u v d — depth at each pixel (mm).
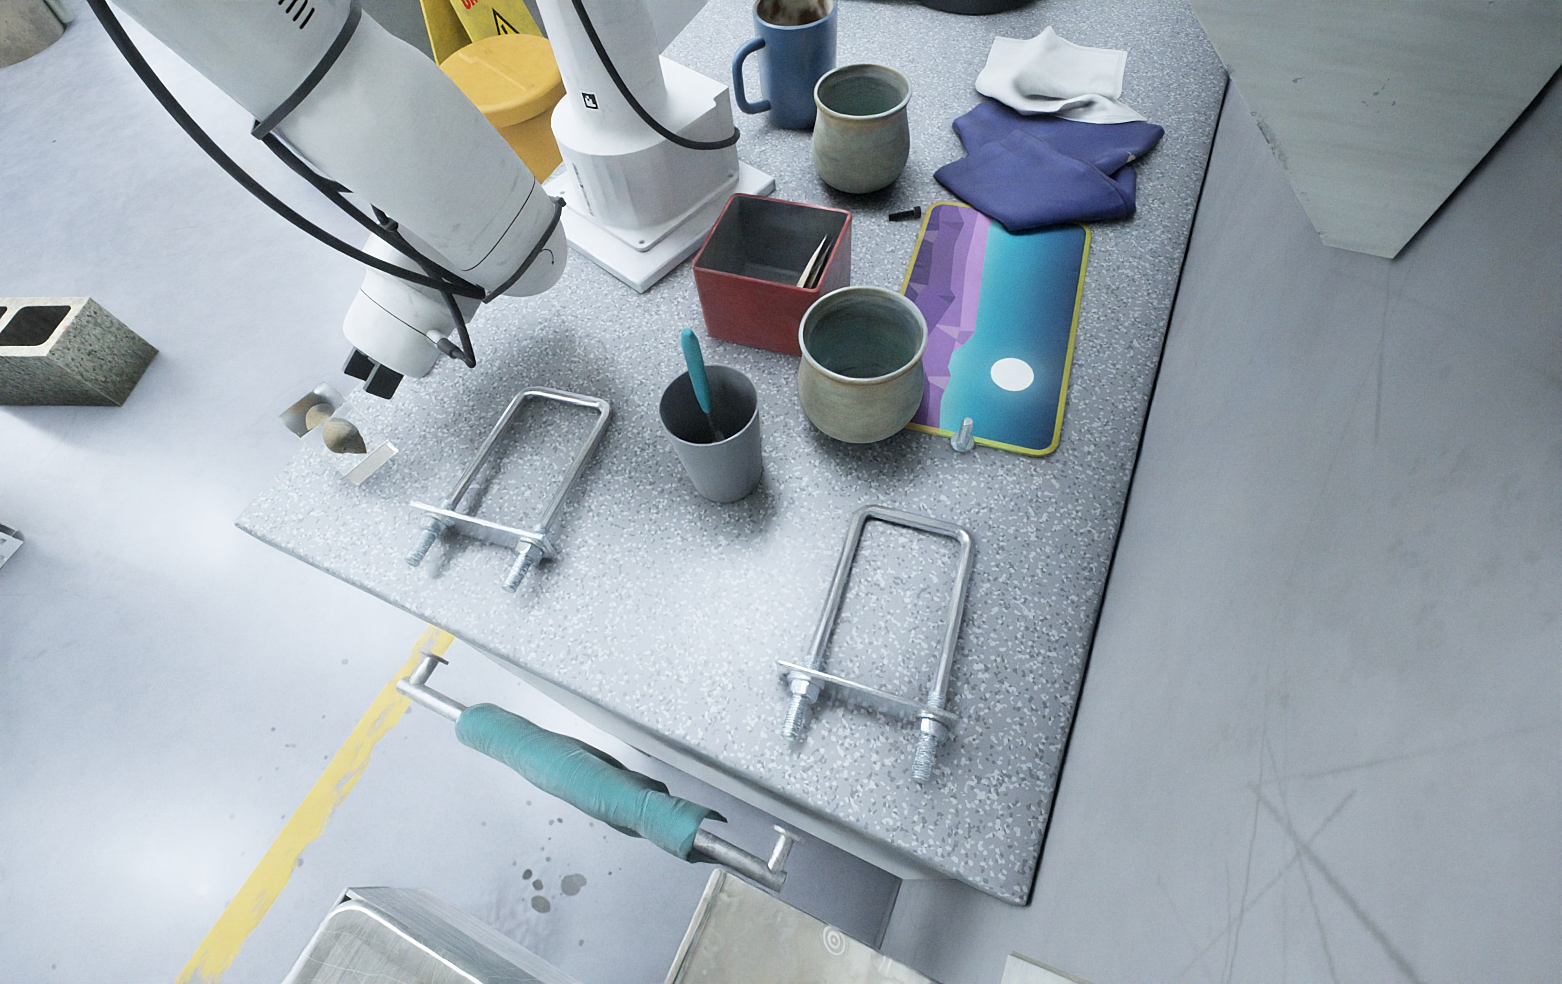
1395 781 136
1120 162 591
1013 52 713
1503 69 163
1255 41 179
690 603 437
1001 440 478
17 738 1367
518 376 542
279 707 1361
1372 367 202
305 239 2083
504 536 450
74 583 1536
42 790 1312
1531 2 151
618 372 536
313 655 1411
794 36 596
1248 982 158
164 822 1268
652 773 1251
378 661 1394
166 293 2003
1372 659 156
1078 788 339
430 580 458
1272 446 253
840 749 387
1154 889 220
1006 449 475
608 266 583
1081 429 481
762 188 617
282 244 2079
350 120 323
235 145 2361
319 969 395
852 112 618
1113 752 307
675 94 564
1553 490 124
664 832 461
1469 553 138
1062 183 574
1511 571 126
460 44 2100
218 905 1193
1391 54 170
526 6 2182
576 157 543
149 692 1396
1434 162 184
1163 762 249
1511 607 124
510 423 511
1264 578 222
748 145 669
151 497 1640
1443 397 165
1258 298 333
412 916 422
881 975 182
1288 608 200
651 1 1990
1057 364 507
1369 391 199
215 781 1298
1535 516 126
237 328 1910
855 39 750
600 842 1200
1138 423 480
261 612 1468
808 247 543
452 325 467
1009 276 554
